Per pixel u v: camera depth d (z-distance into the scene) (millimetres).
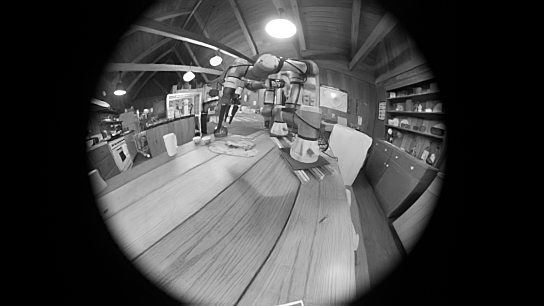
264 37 1439
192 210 129
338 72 1389
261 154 452
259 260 61
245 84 504
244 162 376
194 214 125
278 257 67
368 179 970
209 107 3606
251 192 234
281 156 443
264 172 325
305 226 130
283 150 439
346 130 901
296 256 64
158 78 1658
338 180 261
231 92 322
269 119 2626
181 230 66
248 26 1061
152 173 156
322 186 248
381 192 455
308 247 78
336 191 213
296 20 653
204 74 3028
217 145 503
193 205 144
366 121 1403
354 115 1580
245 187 250
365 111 1343
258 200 210
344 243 54
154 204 71
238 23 928
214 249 63
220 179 265
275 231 126
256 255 71
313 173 310
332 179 272
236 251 73
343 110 1713
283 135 679
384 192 391
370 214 367
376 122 1144
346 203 156
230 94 324
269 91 685
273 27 435
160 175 174
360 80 1107
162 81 2028
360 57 512
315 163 334
